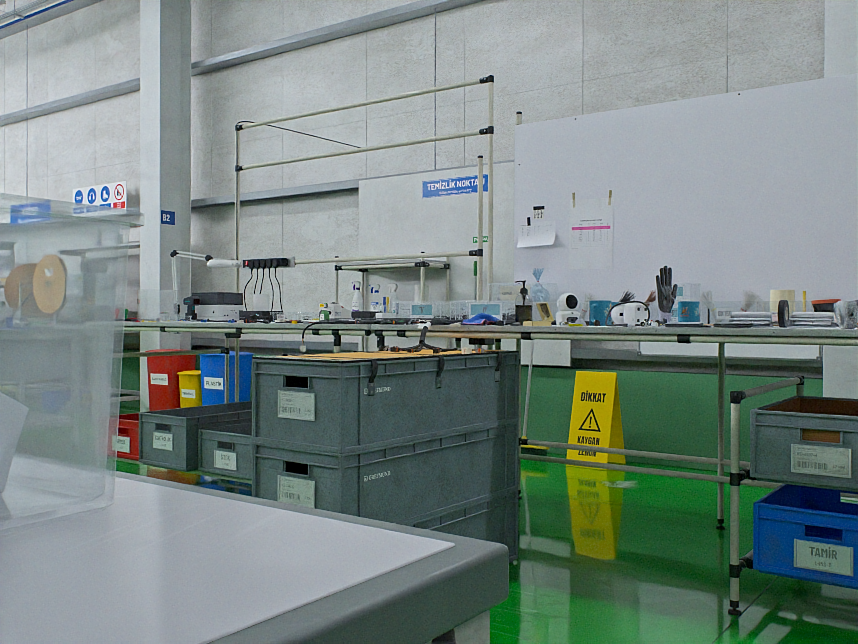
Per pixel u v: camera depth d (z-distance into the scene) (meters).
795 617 2.657
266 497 2.675
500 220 6.008
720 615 2.673
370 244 6.724
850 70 4.359
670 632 2.528
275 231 7.619
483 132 4.465
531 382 5.928
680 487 4.681
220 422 4.446
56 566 0.184
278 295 7.597
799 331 2.565
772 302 3.482
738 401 2.674
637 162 3.976
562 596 2.850
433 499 2.834
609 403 5.281
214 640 0.144
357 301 6.463
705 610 2.718
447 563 0.190
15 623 0.150
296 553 0.195
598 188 4.093
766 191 3.631
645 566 3.196
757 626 2.579
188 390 7.319
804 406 3.025
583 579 3.036
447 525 2.899
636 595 2.863
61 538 0.208
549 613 2.687
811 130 3.524
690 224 3.827
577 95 5.844
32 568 0.183
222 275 8.048
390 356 2.754
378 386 2.605
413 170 6.691
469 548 0.202
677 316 3.681
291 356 2.735
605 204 4.071
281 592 0.168
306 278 7.390
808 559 2.524
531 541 3.547
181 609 0.158
